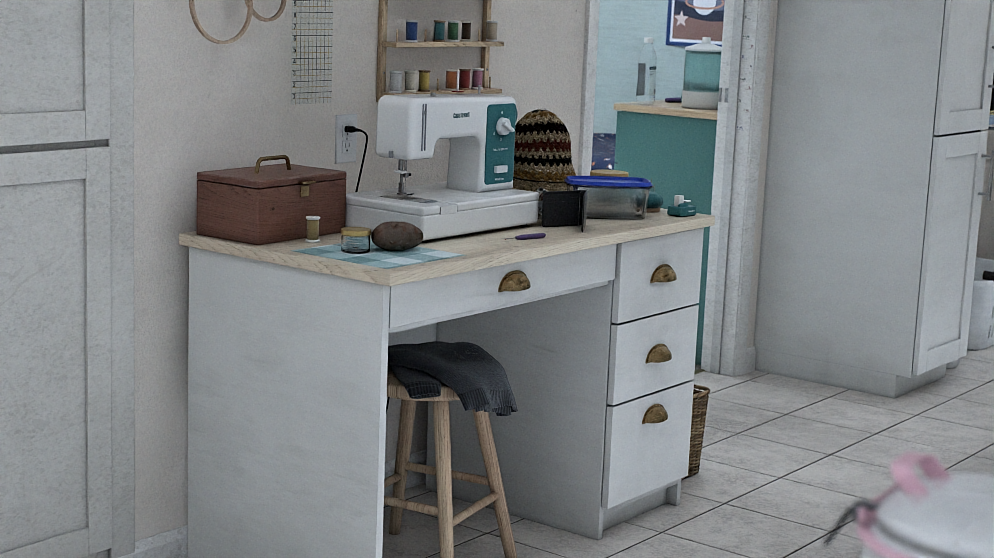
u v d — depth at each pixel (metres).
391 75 3.786
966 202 5.300
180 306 3.416
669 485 4.005
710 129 5.428
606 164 7.070
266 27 3.497
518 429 3.883
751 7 5.215
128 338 3.302
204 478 3.402
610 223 3.714
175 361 3.428
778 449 4.586
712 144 5.430
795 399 5.156
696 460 4.298
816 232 5.316
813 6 5.224
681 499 4.103
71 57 3.087
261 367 3.250
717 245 5.402
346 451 3.127
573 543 3.750
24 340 3.096
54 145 3.100
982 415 5.050
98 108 3.146
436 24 3.885
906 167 5.092
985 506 0.925
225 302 3.294
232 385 3.311
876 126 5.139
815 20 5.226
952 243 5.255
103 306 3.227
